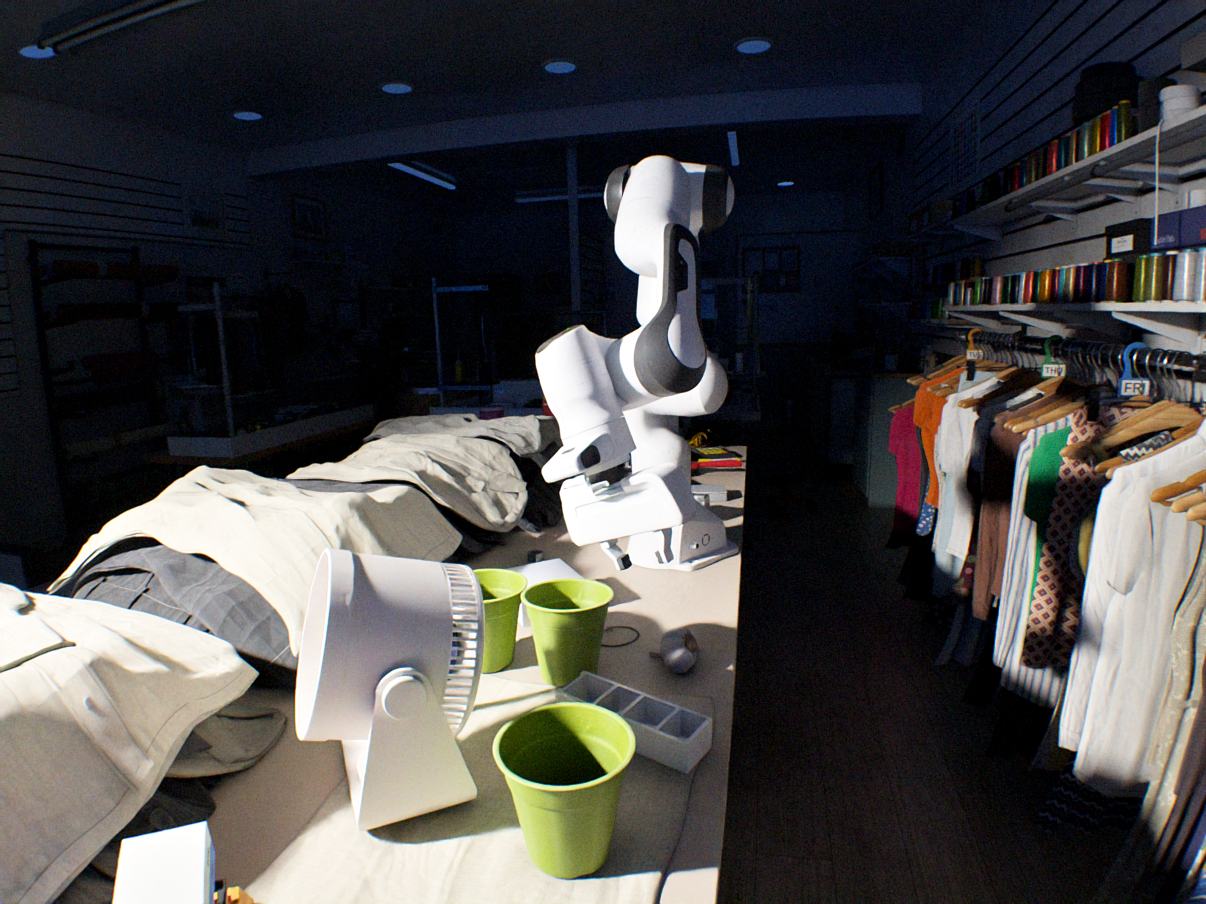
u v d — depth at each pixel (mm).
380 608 566
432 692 560
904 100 4211
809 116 4370
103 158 4057
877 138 5642
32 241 3568
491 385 3094
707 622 989
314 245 6408
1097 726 1139
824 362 5693
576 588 885
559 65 3866
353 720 551
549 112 4758
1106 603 1102
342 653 535
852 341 6742
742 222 8551
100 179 4051
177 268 4340
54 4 2460
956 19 3171
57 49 2093
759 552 3602
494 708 779
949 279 3514
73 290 3937
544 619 790
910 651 2478
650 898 502
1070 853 1428
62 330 3876
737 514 1522
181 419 3155
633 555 1234
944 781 1745
